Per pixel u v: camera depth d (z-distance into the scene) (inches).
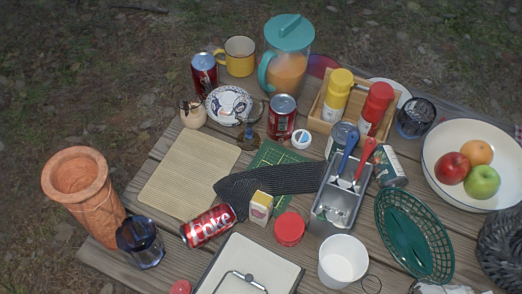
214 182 39.99
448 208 39.56
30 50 87.80
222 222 35.81
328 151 40.43
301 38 38.46
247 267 35.09
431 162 41.57
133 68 86.26
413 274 34.39
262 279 34.62
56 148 75.95
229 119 41.37
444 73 88.17
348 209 38.07
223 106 41.17
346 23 94.90
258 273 34.87
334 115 41.11
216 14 95.14
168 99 82.45
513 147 40.51
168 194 39.20
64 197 26.81
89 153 28.51
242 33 92.38
